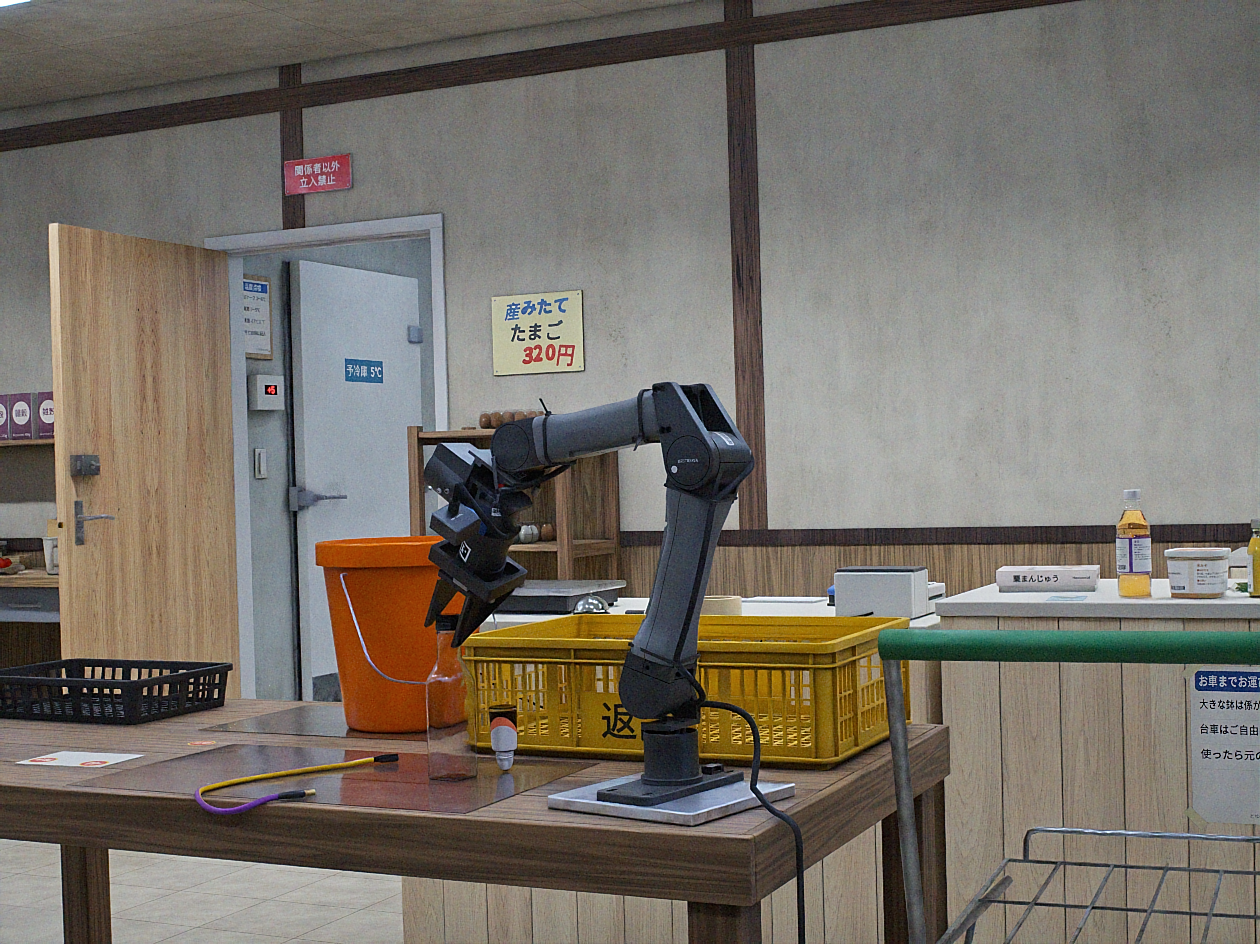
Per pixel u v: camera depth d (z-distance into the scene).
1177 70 5.185
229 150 6.692
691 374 5.880
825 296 5.672
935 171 5.508
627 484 5.990
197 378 6.510
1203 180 5.159
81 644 5.886
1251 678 3.245
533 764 2.213
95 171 6.981
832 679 2.119
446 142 6.275
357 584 2.492
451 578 2.093
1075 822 3.391
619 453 6.001
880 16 5.570
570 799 1.903
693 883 1.767
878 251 5.593
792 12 5.698
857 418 5.633
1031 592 3.643
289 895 4.718
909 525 5.565
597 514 6.027
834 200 5.653
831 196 5.657
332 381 7.469
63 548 5.839
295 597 7.297
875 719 2.274
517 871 1.855
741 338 5.796
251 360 7.089
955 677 3.489
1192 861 3.297
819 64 5.667
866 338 5.615
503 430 2.029
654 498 5.947
